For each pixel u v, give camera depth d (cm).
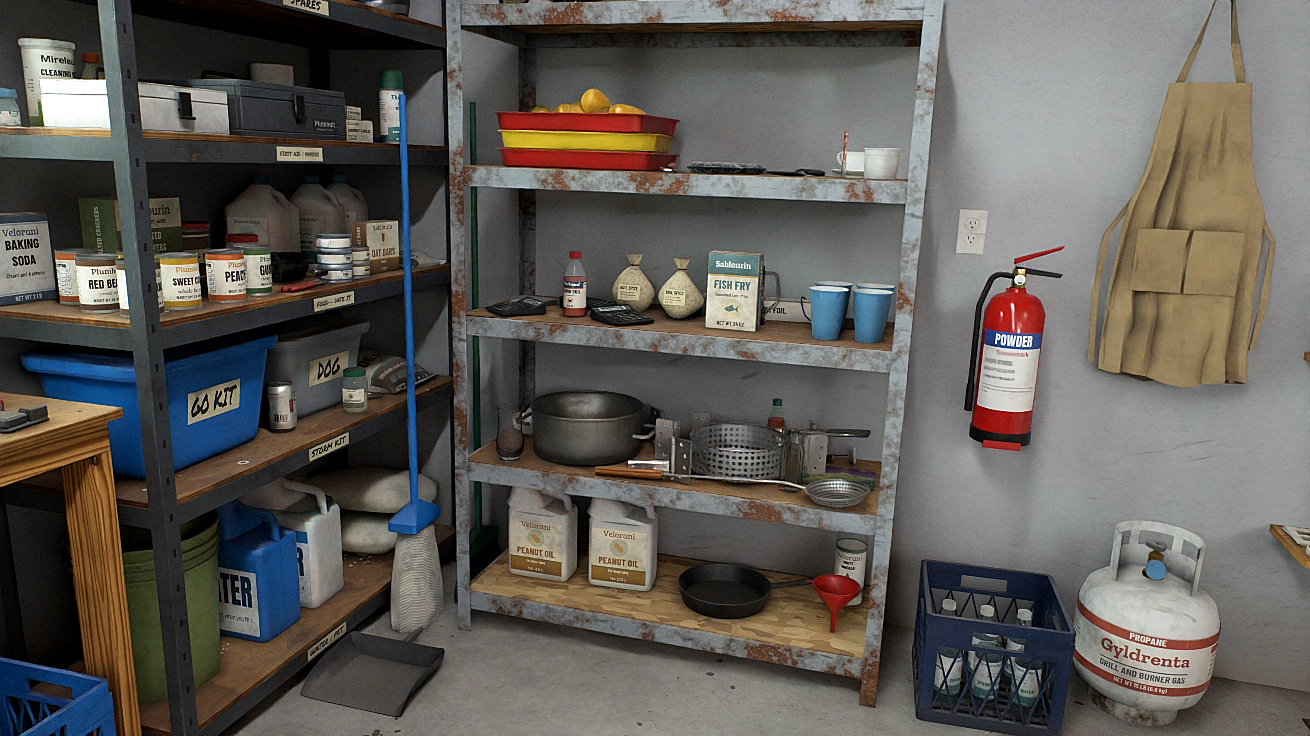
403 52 275.3
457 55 222.4
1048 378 242.2
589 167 227.1
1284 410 227.9
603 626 245.1
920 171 197.6
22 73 195.8
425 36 253.3
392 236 257.3
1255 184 214.9
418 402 268.3
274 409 224.7
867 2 193.9
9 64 192.9
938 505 257.8
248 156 192.2
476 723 216.0
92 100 170.3
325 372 243.1
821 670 229.5
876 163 210.1
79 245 213.0
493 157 274.1
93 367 181.5
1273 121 215.7
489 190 276.8
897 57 236.2
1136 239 221.9
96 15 211.6
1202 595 219.1
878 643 223.3
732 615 243.4
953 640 216.4
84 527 176.3
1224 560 239.2
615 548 256.9
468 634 256.0
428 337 293.6
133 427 186.5
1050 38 225.4
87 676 180.7
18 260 186.5
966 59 231.7
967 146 235.9
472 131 255.8
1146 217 220.5
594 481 236.6
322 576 245.6
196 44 240.7
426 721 216.1
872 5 193.8
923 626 224.2
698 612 246.5
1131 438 239.5
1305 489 230.3
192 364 191.4
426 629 258.0
